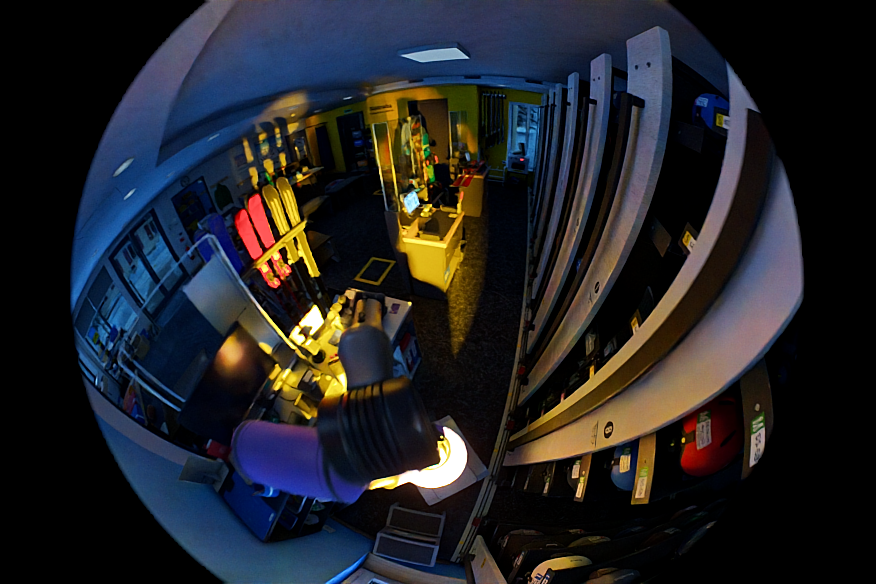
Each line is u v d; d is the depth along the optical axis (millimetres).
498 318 2381
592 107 697
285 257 2717
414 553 629
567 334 951
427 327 2356
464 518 1030
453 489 1073
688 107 190
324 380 984
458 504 1126
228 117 1332
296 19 340
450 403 1767
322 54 961
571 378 1113
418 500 1162
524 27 691
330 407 197
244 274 1148
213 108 858
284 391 1039
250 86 932
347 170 7121
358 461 162
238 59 414
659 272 614
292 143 5592
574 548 326
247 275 1173
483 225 3758
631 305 773
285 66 901
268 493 436
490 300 2569
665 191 429
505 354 2068
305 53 816
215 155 3268
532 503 1045
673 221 453
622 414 342
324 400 211
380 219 4131
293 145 5644
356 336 312
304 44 663
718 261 124
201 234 762
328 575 265
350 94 3095
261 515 371
